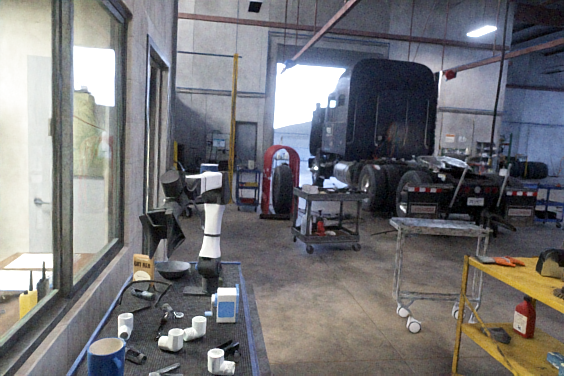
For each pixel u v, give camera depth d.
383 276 4.789
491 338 2.147
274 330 3.302
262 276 4.557
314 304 3.868
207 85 16.219
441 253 5.953
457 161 7.944
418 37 17.093
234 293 1.278
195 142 16.405
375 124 10.312
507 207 6.994
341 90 10.846
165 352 1.090
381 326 3.482
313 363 2.848
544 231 8.027
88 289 1.459
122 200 1.947
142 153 2.263
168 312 1.294
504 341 2.230
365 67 10.176
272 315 3.578
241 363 1.060
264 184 8.330
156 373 0.975
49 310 1.214
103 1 1.527
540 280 2.045
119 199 1.915
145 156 2.314
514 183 7.350
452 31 17.483
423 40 17.140
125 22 1.858
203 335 1.194
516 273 2.137
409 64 10.337
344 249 5.879
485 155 17.926
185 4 15.742
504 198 7.166
